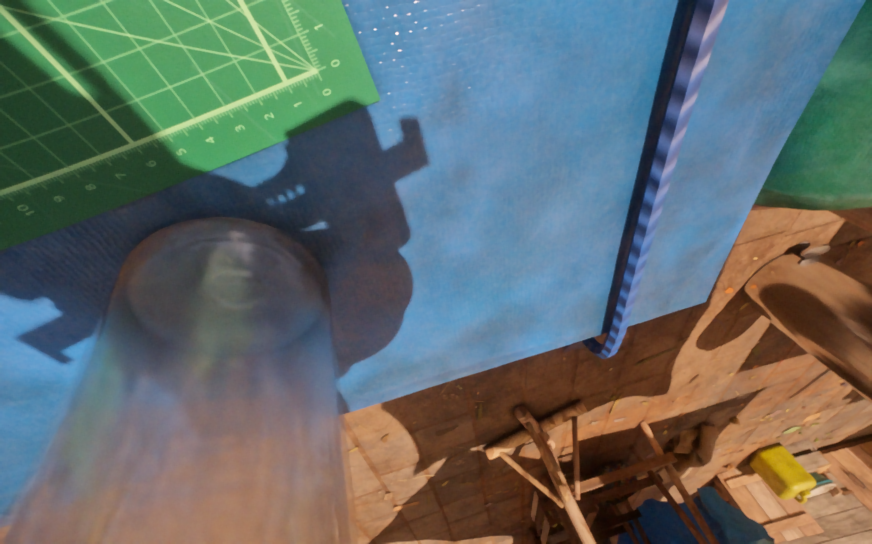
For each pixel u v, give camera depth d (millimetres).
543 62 149
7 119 120
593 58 152
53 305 164
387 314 213
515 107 157
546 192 187
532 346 267
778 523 3590
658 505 3099
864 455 3919
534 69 149
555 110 162
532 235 202
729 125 188
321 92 134
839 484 3783
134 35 114
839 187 329
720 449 3364
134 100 123
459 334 240
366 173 159
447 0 129
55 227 142
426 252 192
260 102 131
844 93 299
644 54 157
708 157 198
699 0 141
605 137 176
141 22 113
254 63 124
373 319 213
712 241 243
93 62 116
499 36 139
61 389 192
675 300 274
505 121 159
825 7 164
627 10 145
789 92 185
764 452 3568
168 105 126
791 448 3724
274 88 130
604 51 152
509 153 169
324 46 126
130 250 156
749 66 171
